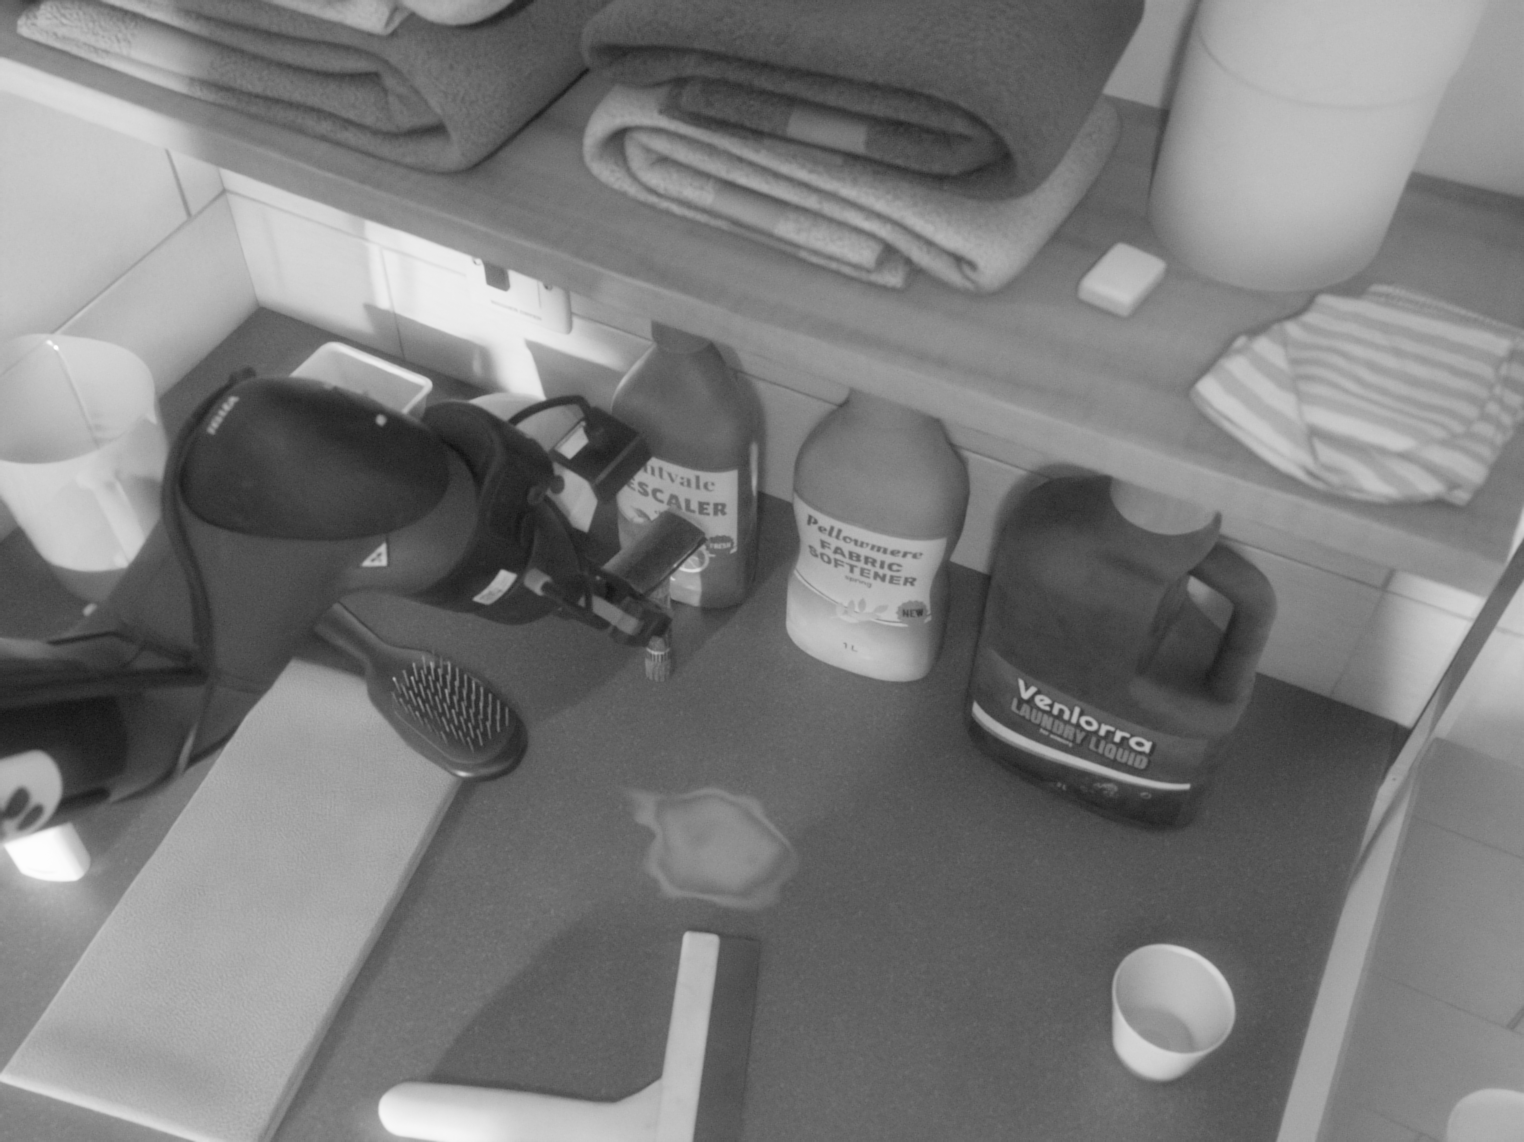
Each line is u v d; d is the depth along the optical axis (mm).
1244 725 1098
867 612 1065
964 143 710
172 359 1290
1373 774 1075
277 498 724
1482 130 816
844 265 772
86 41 861
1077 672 958
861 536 1011
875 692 1112
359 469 740
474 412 835
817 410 1145
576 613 854
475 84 794
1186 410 719
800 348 754
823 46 711
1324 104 694
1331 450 684
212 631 741
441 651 1130
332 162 827
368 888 1005
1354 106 693
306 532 733
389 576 794
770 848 1031
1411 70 684
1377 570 1020
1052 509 927
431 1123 899
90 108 872
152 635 741
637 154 798
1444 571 678
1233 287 773
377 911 995
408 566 795
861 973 977
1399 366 713
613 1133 898
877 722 1096
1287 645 1099
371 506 749
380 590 811
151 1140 911
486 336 1256
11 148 1080
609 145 812
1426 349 721
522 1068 937
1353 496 684
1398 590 1024
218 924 991
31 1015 958
